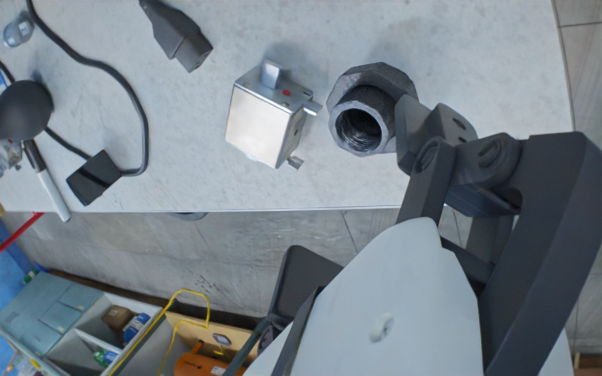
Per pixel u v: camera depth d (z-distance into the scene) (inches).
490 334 2.58
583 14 32.75
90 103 16.52
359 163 12.02
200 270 90.72
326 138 12.07
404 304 2.72
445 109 5.34
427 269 2.90
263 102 10.80
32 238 146.60
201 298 98.47
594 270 46.63
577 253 2.50
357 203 12.88
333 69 10.73
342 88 9.33
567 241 2.48
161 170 16.61
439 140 4.18
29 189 25.75
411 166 4.66
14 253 165.78
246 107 11.15
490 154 3.40
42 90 17.15
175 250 90.98
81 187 16.38
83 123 17.62
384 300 2.93
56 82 16.99
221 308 96.56
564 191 2.56
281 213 67.84
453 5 8.43
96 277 129.22
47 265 155.77
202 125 14.08
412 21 9.08
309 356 3.40
